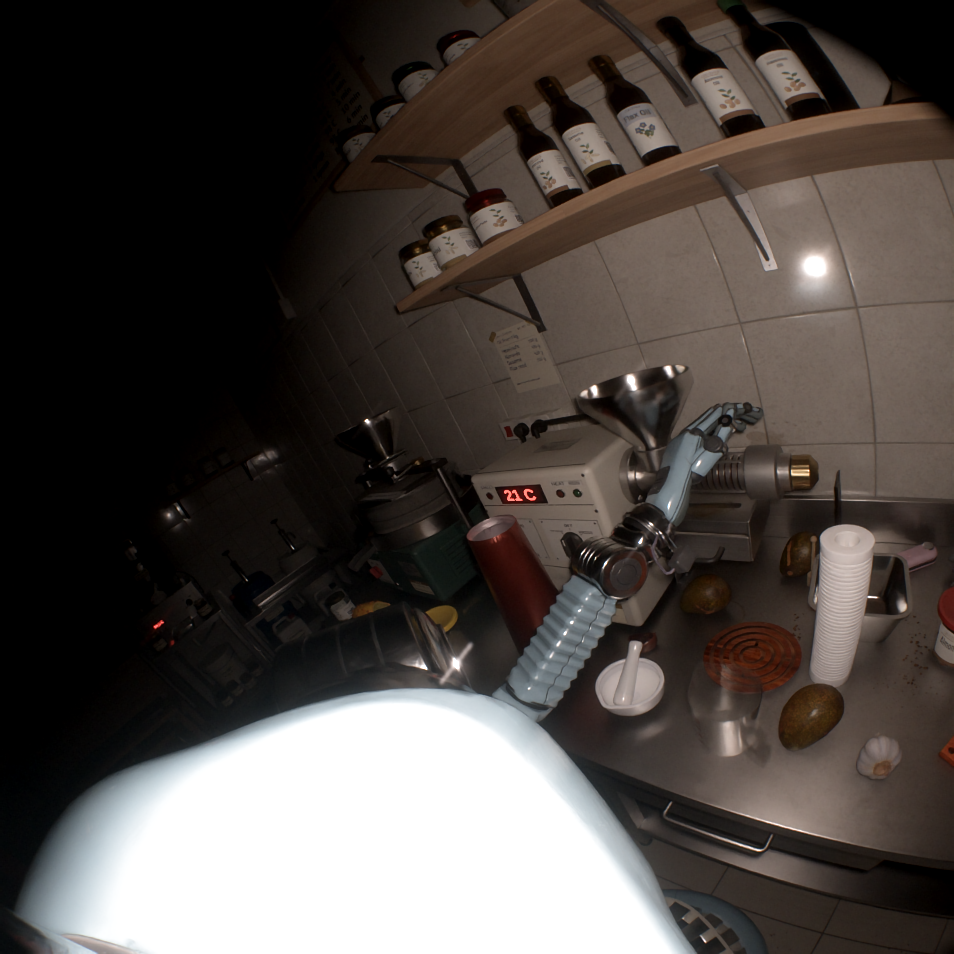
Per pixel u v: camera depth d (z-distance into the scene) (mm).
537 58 298
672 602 725
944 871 315
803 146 217
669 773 440
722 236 479
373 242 900
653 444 544
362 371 1314
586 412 533
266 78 574
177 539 2223
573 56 297
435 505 1005
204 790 60
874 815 258
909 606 379
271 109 663
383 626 201
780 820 317
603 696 571
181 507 2223
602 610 452
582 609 444
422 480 892
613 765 485
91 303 1398
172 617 1894
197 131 871
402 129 435
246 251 1257
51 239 932
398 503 973
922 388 411
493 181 620
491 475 685
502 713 123
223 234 1271
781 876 541
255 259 1258
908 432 467
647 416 489
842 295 420
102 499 1864
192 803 57
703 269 539
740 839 670
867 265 361
